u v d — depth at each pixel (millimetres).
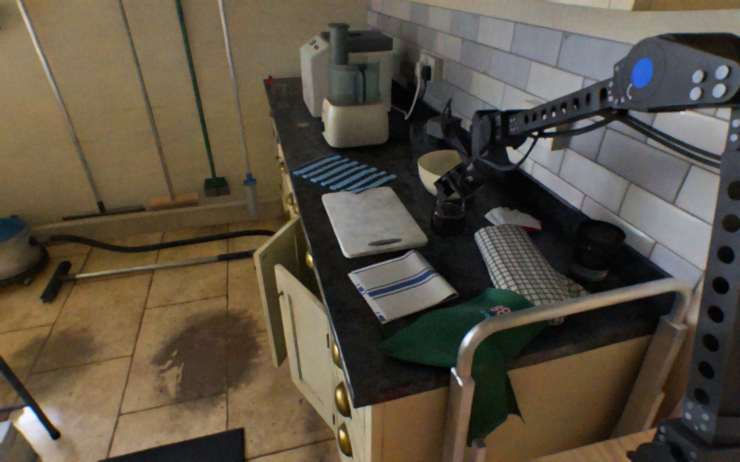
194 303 2124
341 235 978
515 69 1126
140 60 2171
